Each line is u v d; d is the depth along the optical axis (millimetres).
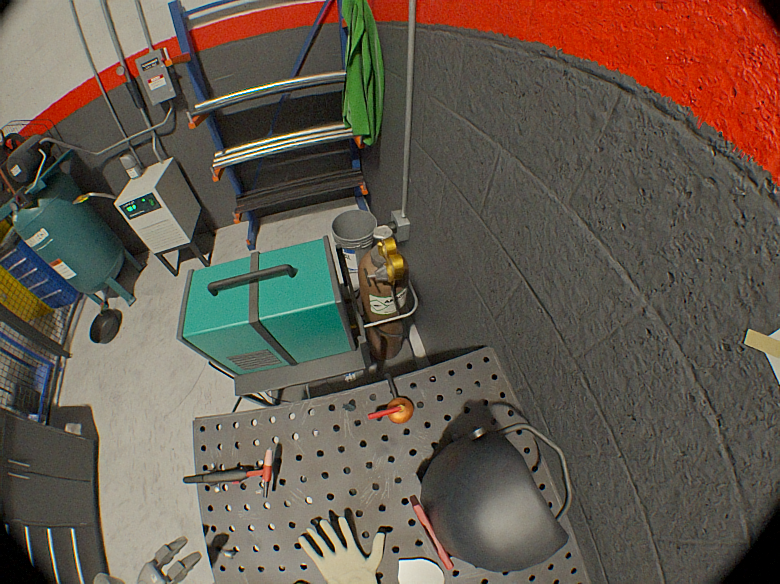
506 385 580
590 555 303
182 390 1336
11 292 1130
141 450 1046
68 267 1157
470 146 599
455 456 336
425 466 475
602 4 169
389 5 734
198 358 1483
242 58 1283
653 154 204
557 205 390
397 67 871
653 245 235
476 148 577
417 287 1400
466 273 803
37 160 732
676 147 172
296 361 948
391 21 772
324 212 2355
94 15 587
